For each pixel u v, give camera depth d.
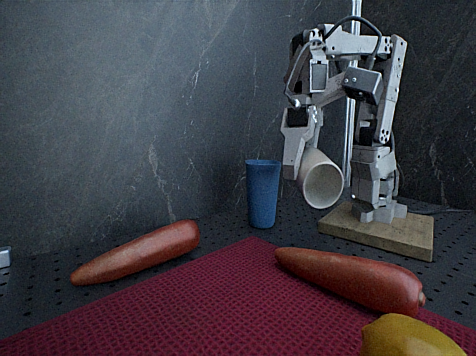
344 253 0.375
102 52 0.380
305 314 0.246
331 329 0.229
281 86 0.611
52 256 0.353
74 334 0.218
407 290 0.223
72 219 0.378
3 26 0.313
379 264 0.246
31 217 0.349
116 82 0.395
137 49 0.409
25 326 0.231
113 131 0.400
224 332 0.223
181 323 0.233
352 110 0.782
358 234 0.406
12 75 0.323
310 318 0.241
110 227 0.411
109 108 0.393
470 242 0.420
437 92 0.614
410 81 0.658
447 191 0.611
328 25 0.346
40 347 0.205
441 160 0.616
